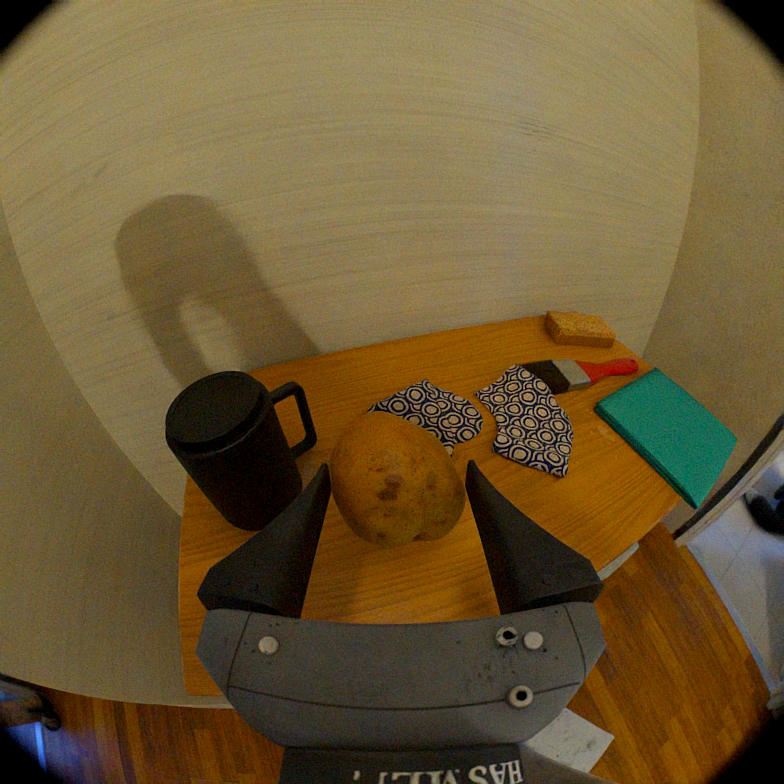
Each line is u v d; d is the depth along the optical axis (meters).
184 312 0.347
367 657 0.060
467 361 0.406
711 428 0.262
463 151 0.323
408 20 0.191
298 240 0.345
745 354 0.424
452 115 0.288
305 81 0.224
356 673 0.056
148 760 0.226
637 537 0.199
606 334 0.412
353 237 0.363
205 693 0.122
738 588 0.446
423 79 0.250
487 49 0.228
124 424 0.404
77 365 0.317
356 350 0.435
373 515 0.147
